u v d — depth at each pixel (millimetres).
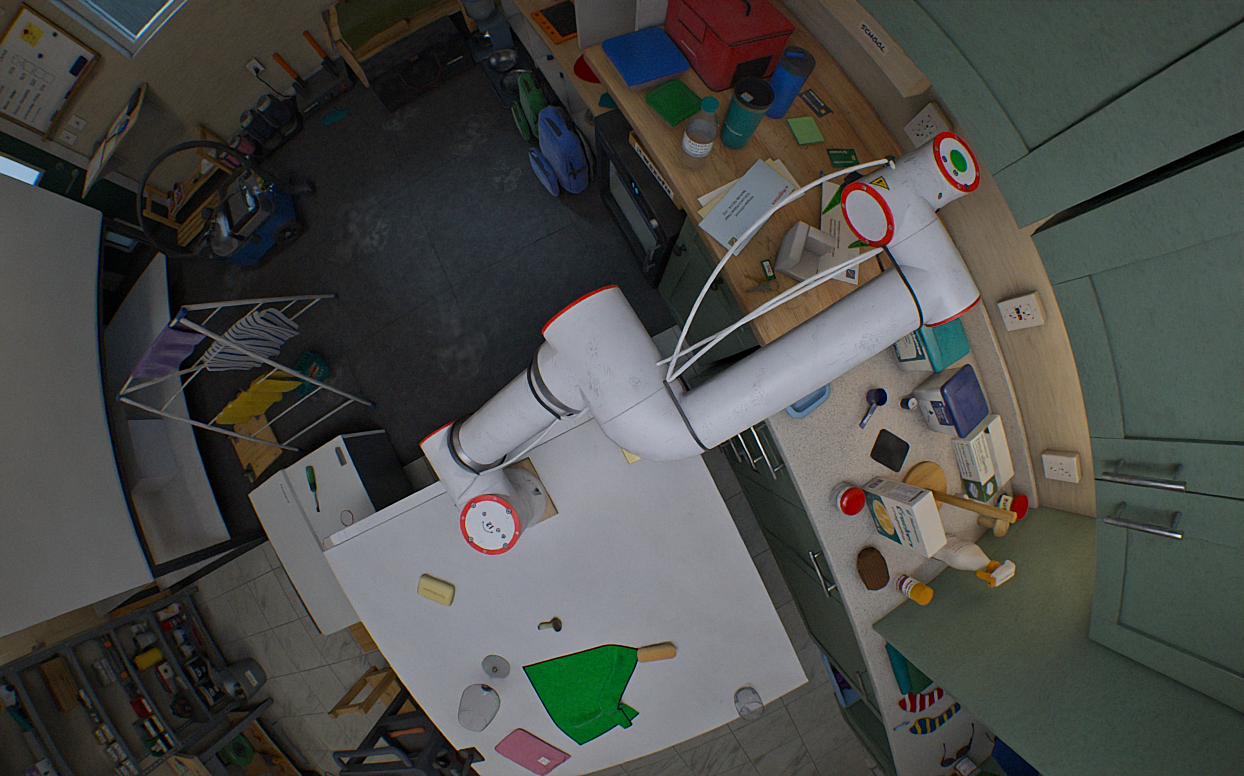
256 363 1498
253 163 1346
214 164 1609
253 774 1278
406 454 1757
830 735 1696
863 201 391
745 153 875
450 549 953
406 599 948
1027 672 397
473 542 735
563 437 962
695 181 872
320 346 1775
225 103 1481
